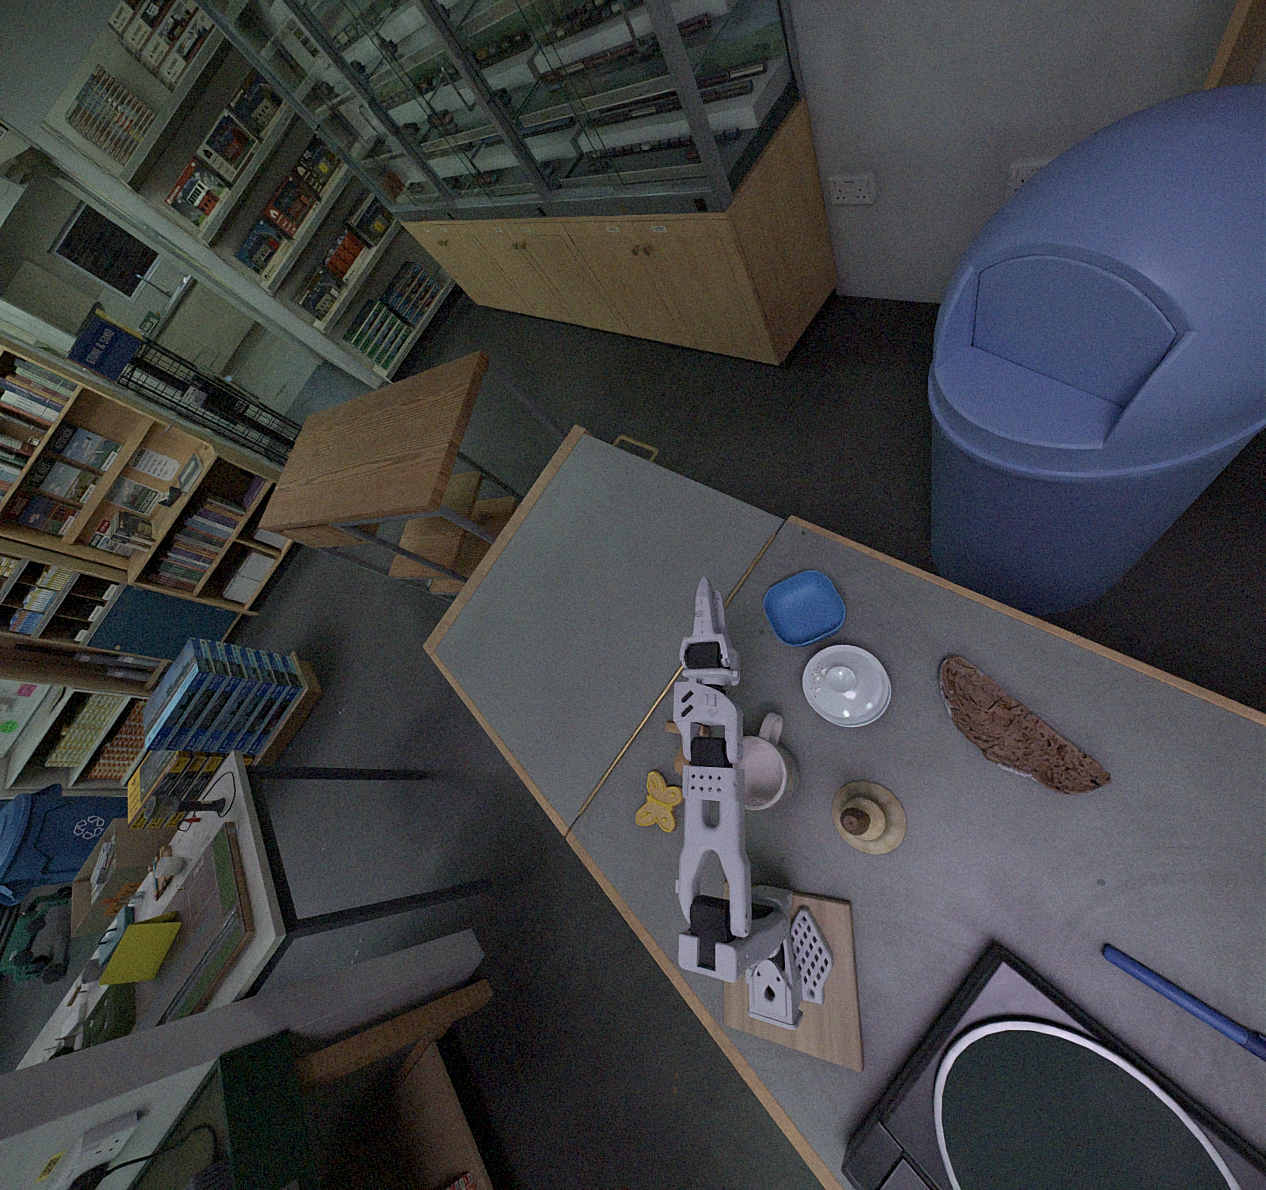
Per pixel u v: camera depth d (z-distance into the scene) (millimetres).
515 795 1979
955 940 504
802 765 635
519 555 1066
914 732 584
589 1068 1490
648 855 698
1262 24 803
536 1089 1549
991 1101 421
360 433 1577
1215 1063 400
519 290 2848
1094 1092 395
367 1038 1375
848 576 686
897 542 1548
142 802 2625
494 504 2299
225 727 2683
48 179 5620
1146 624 1185
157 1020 1332
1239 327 523
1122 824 472
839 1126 502
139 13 2395
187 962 1352
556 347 2947
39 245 5788
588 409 2584
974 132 1253
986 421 757
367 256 3491
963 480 925
